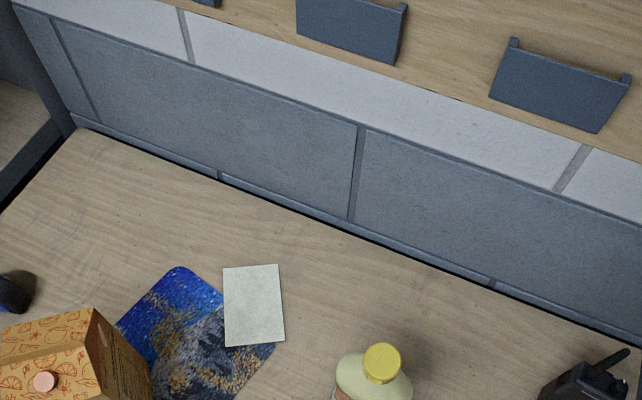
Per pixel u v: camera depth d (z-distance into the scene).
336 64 0.564
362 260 0.785
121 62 0.729
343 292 0.758
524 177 0.579
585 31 0.410
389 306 0.749
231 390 0.681
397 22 0.461
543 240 0.652
